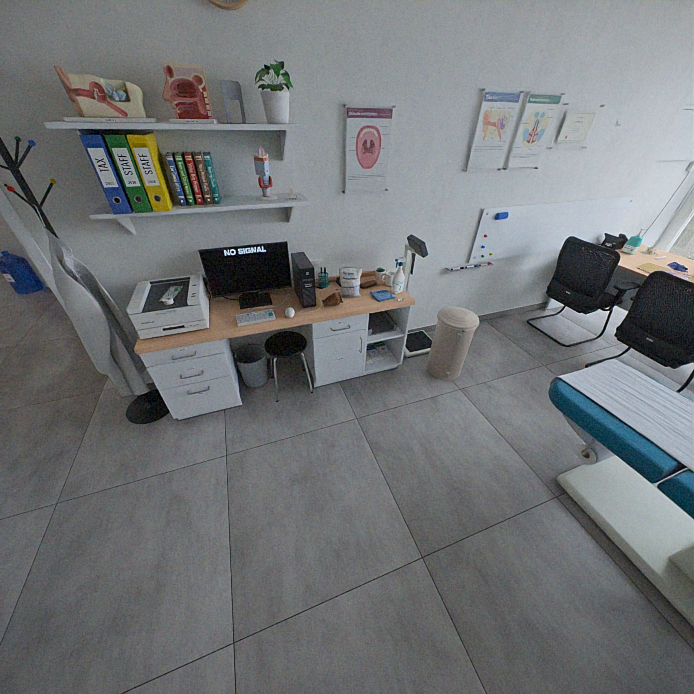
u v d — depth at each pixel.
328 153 1.842
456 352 2.358
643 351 2.294
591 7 1.861
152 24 1.314
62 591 1.386
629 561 1.516
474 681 1.184
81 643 1.251
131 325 2.050
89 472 1.845
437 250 2.553
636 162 2.729
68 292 1.531
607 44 2.025
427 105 1.872
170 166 1.474
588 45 1.987
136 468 1.870
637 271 2.615
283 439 2.056
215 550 1.526
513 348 2.913
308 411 2.252
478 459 1.957
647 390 1.634
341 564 1.486
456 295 2.951
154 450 1.972
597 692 1.167
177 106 1.388
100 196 1.596
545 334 3.081
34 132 1.383
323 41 1.535
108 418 2.172
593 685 1.181
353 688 1.165
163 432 2.084
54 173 1.485
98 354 1.750
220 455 1.951
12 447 1.973
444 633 1.293
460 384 2.507
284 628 1.298
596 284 2.615
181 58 1.403
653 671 1.214
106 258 1.771
